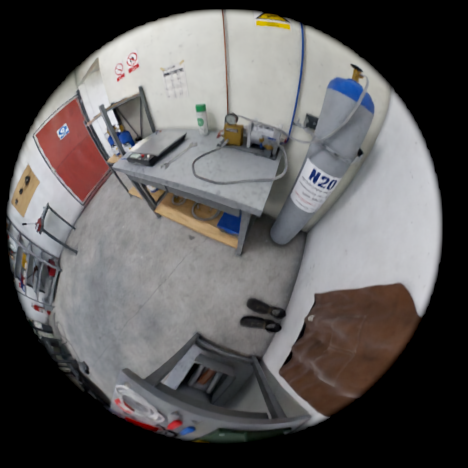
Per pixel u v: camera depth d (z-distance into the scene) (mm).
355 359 112
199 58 330
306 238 1235
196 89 552
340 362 154
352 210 556
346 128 264
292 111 491
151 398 96
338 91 173
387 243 238
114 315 904
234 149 670
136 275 1132
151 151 646
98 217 1516
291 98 427
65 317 669
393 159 186
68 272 1065
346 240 553
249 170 580
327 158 424
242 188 527
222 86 501
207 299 1038
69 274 1052
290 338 617
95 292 997
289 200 819
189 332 895
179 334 882
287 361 435
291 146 683
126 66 289
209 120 754
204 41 200
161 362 716
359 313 240
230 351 806
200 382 508
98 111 994
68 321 657
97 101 818
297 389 193
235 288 1077
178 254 1235
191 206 1292
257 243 1260
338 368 136
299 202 726
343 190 700
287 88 384
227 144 686
